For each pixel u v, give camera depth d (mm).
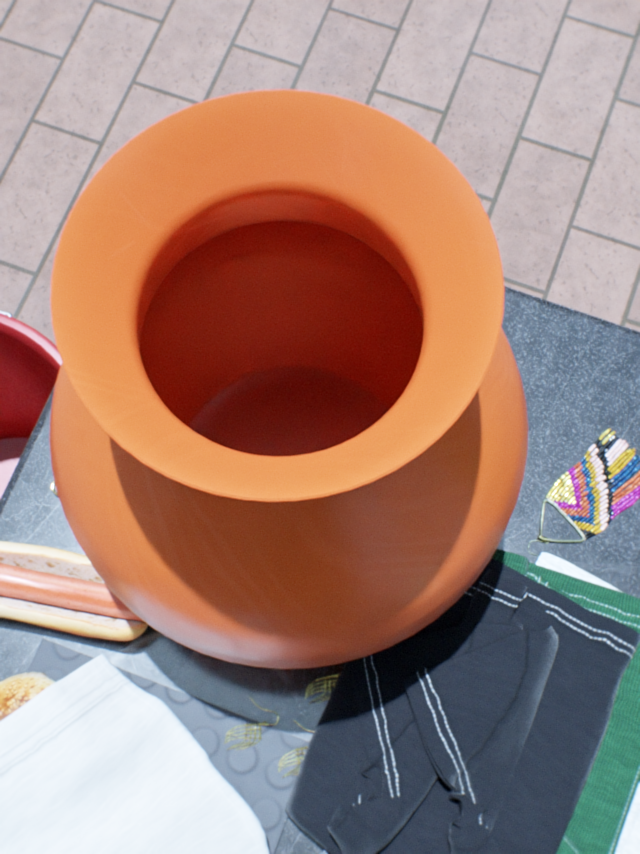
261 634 547
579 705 672
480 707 656
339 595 530
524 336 775
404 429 435
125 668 709
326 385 762
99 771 657
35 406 1242
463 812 638
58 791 648
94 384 432
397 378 738
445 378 442
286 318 734
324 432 752
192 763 682
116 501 533
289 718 700
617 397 761
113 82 1483
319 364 761
